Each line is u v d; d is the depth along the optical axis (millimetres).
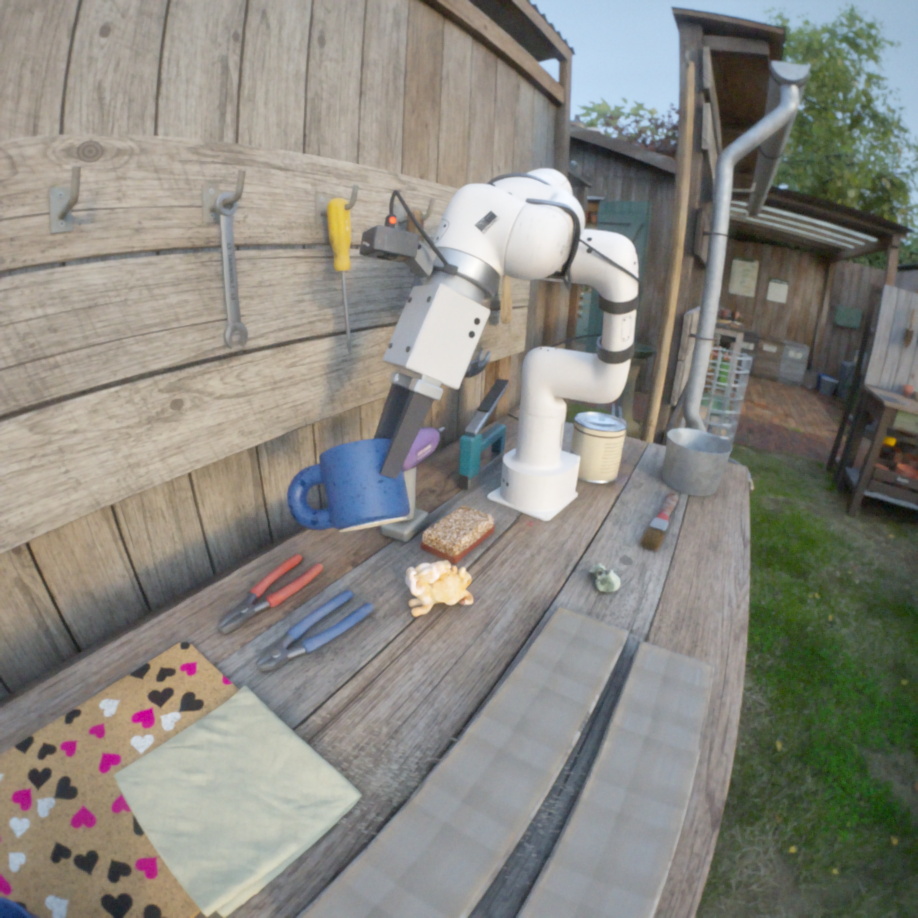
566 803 332
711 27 827
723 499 864
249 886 237
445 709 429
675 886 248
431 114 986
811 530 2216
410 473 686
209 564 802
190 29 458
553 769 345
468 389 1509
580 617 530
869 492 2266
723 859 773
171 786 302
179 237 410
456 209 397
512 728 387
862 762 906
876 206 9009
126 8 358
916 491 2176
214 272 461
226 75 548
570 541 724
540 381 729
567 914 225
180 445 481
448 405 1425
